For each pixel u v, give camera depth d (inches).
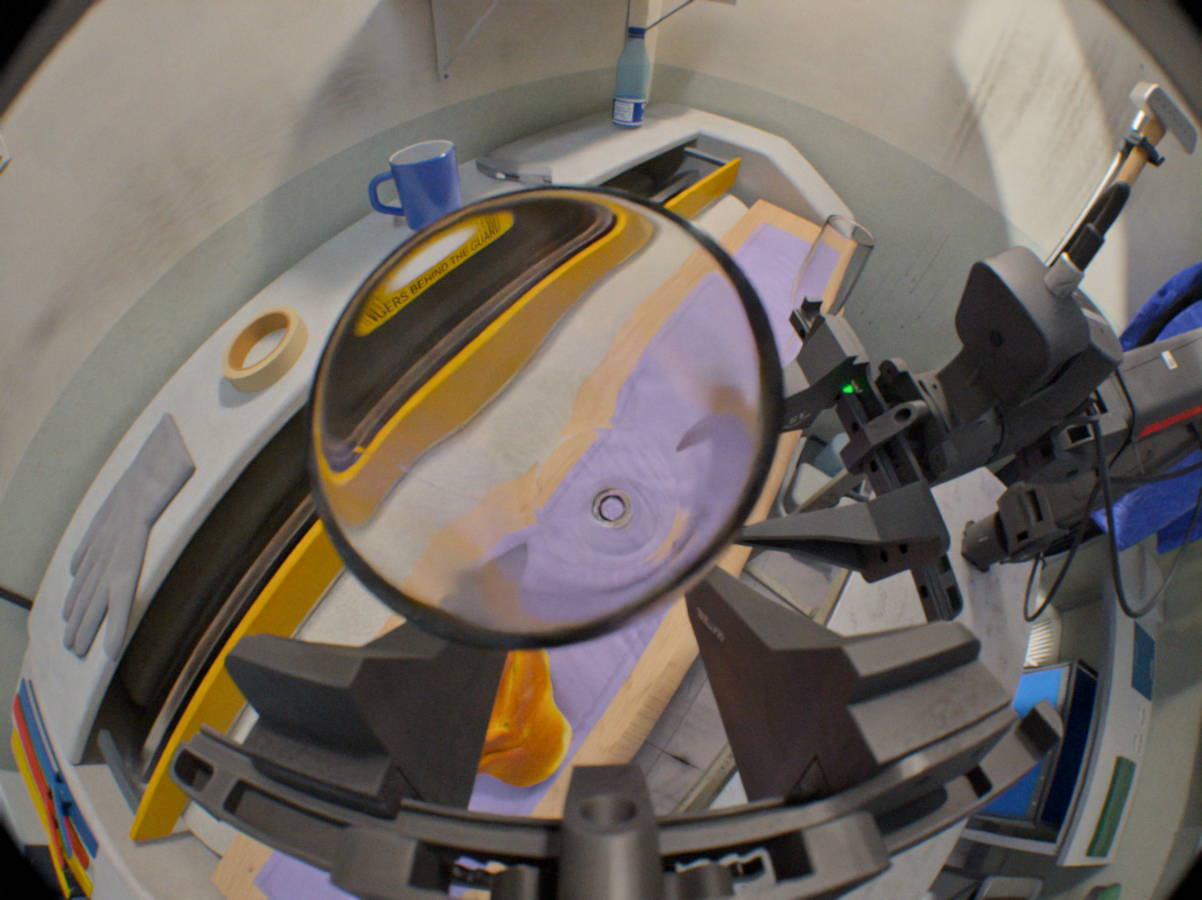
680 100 33.12
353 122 14.27
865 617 13.60
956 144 21.21
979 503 16.61
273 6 6.19
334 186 15.88
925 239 29.86
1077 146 12.58
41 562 5.69
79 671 4.64
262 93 9.11
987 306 3.98
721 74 28.74
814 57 22.88
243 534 14.41
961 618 13.48
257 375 11.20
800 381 6.46
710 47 26.81
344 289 14.62
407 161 15.22
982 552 13.95
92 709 4.41
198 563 12.90
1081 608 38.10
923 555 4.82
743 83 28.49
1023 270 3.29
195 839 5.79
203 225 10.58
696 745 41.31
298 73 9.86
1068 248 3.83
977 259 27.35
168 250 9.51
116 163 4.93
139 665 9.33
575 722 11.28
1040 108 13.04
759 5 21.04
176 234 9.51
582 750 10.88
